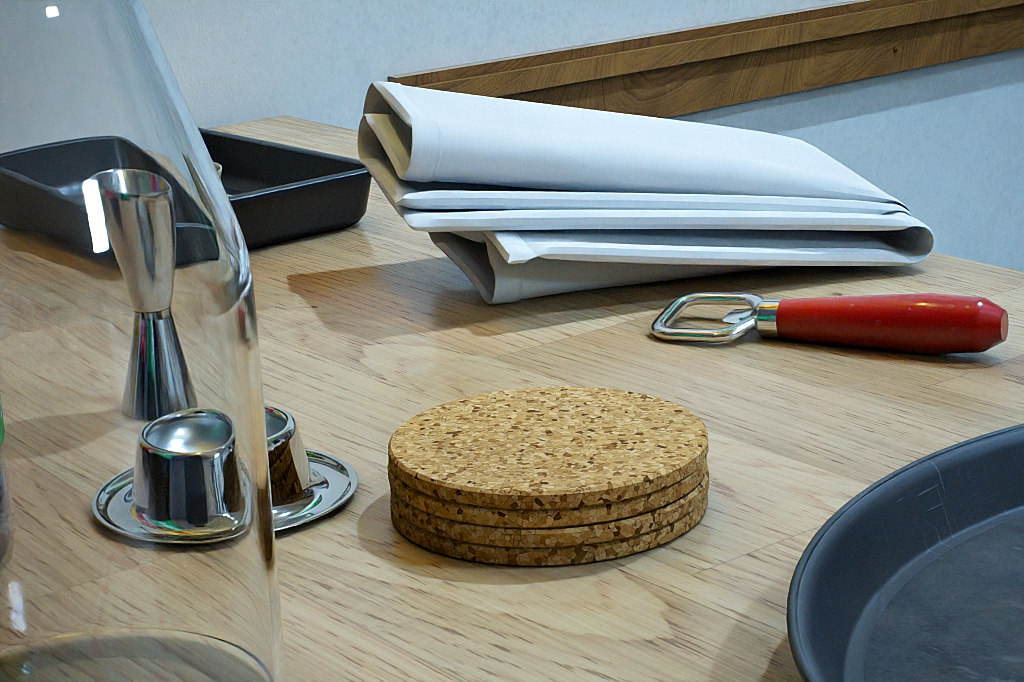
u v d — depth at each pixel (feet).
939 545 1.926
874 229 2.900
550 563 1.947
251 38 4.380
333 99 4.541
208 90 4.339
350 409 2.439
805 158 3.146
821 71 5.447
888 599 1.813
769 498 2.098
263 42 4.400
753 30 5.245
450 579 1.932
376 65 4.596
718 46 5.170
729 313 2.675
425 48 4.671
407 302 2.894
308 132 4.203
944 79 5.827
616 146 2.872
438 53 4.697
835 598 1.738
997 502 1.993
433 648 1.787
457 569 1.954
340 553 2.006
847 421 2.319
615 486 1.937
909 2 5.611
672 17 5.127
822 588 1.713
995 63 5.955
